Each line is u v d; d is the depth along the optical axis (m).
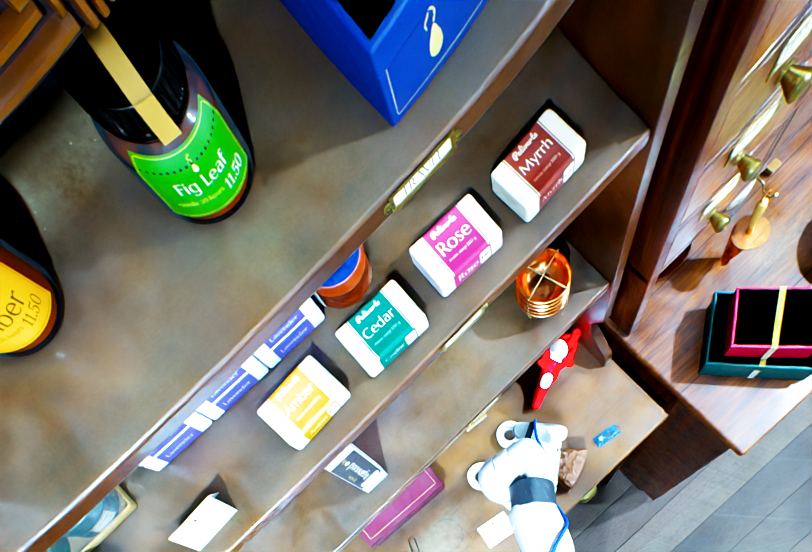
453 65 0.423
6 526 0.440
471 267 0.658
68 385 0.441
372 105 0.426
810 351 1.085
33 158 0.450
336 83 0.432
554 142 0.642
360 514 0.991
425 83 0.421
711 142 0.727
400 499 1.227
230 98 0.439
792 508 2.030
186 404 0.436
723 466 2.060
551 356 1.208
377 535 1.228
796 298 1.080
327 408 0.657
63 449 0.439
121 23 0.356
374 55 0.373
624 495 2.090
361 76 0.408
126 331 0.439
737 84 0.663
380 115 0.427
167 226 0.440
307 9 0.409
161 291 0.438
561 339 1.232
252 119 0.437
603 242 0.899
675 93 0.634
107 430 0.437
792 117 0.915
